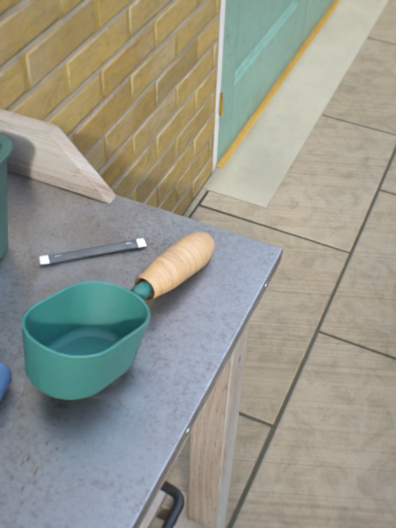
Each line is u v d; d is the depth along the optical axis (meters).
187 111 1.891
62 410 0.647
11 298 0.737
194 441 1.001
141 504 0.588
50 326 0.660
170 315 0.727
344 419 1.660
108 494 0.593
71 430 0.634
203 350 0.698
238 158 2.314
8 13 1.076
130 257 0.781
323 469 1.571
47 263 0.772
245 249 0.794
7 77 1.124
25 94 1.189
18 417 0.641
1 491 0.592
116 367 0.633
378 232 2.097
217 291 0.751
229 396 0.899
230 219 2.118
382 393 1.712
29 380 0.669
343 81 2.656
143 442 0.627
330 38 2.872
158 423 0.641
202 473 1.051
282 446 1.609
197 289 0.752
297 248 2.042
